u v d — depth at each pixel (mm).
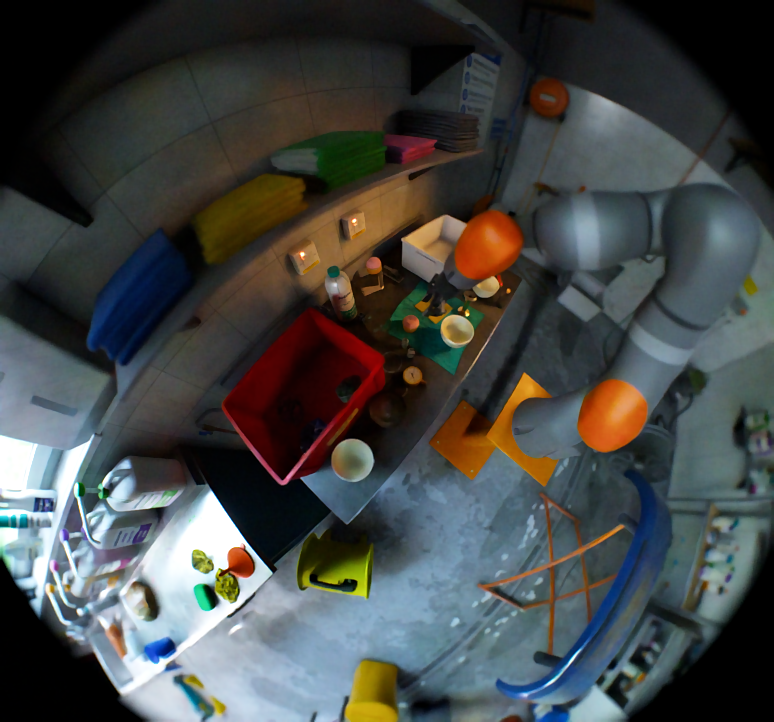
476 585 938
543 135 1063
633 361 232
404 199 816
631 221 146
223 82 138
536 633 638
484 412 1490
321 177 300
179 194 237
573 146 956
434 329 767
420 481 1309
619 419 255
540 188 1363
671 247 115
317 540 968
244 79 157
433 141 412
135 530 306
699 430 805
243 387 505
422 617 852
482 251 338
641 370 217
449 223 900
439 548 1094
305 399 666
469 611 842
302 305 744
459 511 1200
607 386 287
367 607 904
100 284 185
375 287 863
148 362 193
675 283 121
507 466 1305
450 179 963
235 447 881
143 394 371
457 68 387
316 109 307
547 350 1687
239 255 259
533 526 1083
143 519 349
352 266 835
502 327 1805
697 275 84
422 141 399
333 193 326
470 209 1465
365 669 581
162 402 439
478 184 1269
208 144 214
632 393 234
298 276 665
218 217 226
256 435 489
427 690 484
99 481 263
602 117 579
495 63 419
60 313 120
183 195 245
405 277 887
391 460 584
